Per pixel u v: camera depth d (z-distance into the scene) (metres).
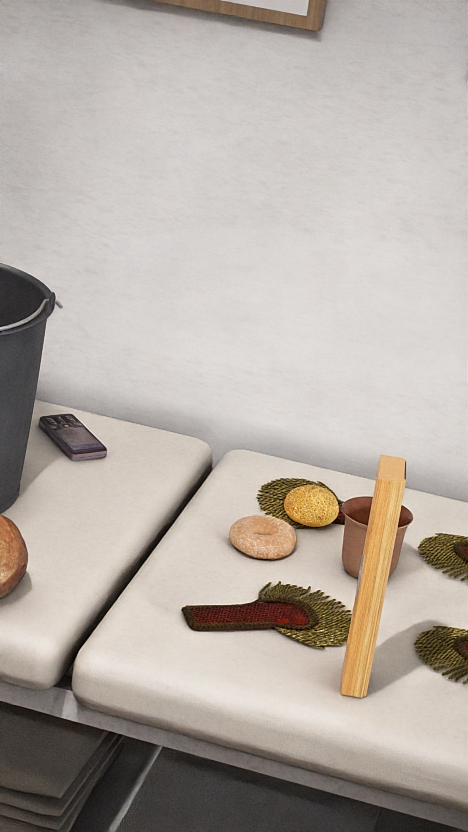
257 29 2.295
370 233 2.354
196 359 2.495
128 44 2.352
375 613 1.872
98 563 2.120
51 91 2.408
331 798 2.316
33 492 2.268
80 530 2.190
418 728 1.878
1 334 2.045
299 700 1.900
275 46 2.297
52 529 2.183
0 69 2.417
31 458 2.359
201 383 2.507
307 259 2.393
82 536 2.176
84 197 2.452
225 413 2.514
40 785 2.204
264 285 2.424
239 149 2.362
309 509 2.256
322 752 1.883
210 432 2.532
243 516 2.281
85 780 2.283
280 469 2.426
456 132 2.271
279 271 2.411
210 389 2.506
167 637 1.983
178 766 2.340
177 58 2.340
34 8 2.371
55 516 2.215
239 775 2.336
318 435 2.485
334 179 2.340
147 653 1.946
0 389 2.093
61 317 2.531
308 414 2.477
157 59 2.349
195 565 2.145
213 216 2.408
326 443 2.486
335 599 2.102
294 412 2.482
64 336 2.541
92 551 2.144
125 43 2.353
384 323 2.395
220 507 2.296
